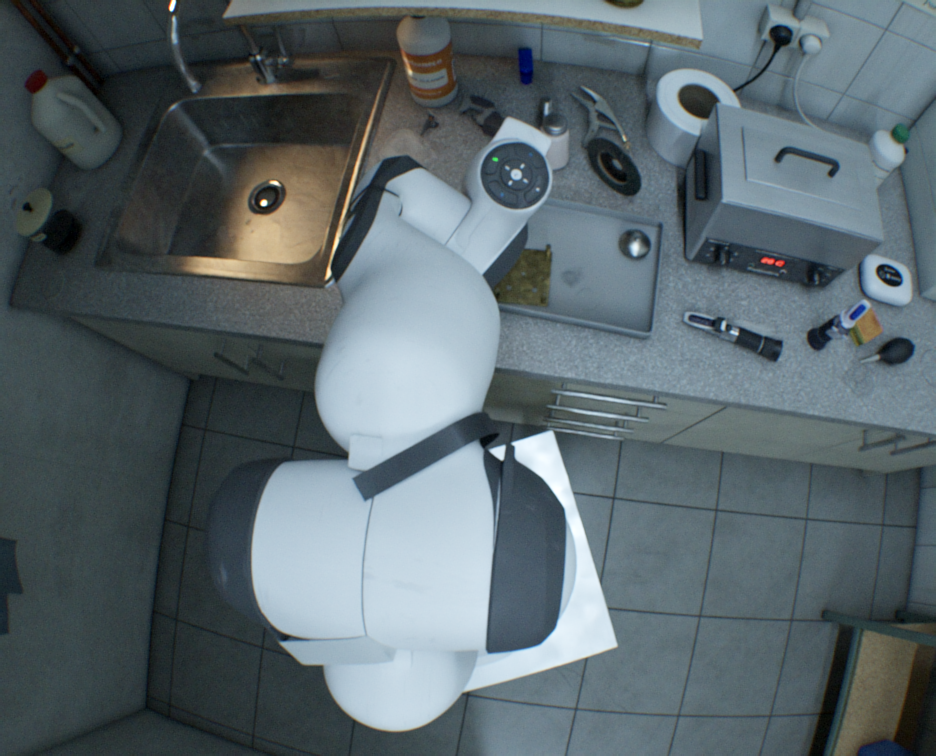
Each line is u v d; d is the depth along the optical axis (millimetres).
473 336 350
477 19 947
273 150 1230
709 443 1493
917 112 835
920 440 1052
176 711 1670
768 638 1592
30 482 1161
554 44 981
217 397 1896
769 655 1579
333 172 1201
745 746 1515
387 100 1035
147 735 1470
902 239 903
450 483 311
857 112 911
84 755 1189
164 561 1789
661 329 902
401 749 1608
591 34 936
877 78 802
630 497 1730
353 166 1004
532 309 920
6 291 1018
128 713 1563
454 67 955
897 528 1618
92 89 1109
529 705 1615
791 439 1272
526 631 293
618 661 1624
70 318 1260
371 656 309
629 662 1620
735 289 906
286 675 1683
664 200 949
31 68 908
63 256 1031
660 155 967
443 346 321
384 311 329
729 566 1657
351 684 343
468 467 319
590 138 973
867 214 699
